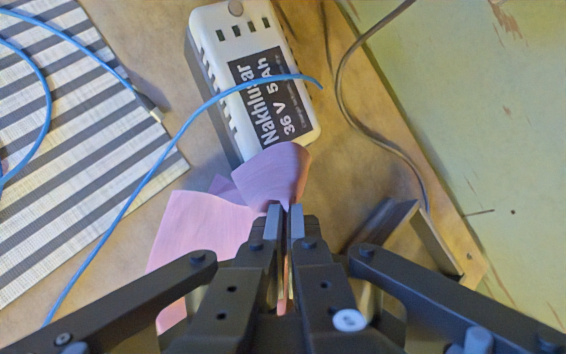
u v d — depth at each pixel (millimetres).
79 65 265
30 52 253
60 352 66
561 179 320
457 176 413
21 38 252
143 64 286
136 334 80
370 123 376
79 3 272
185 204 245
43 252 239
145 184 272
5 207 234
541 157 322
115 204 262
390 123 388
